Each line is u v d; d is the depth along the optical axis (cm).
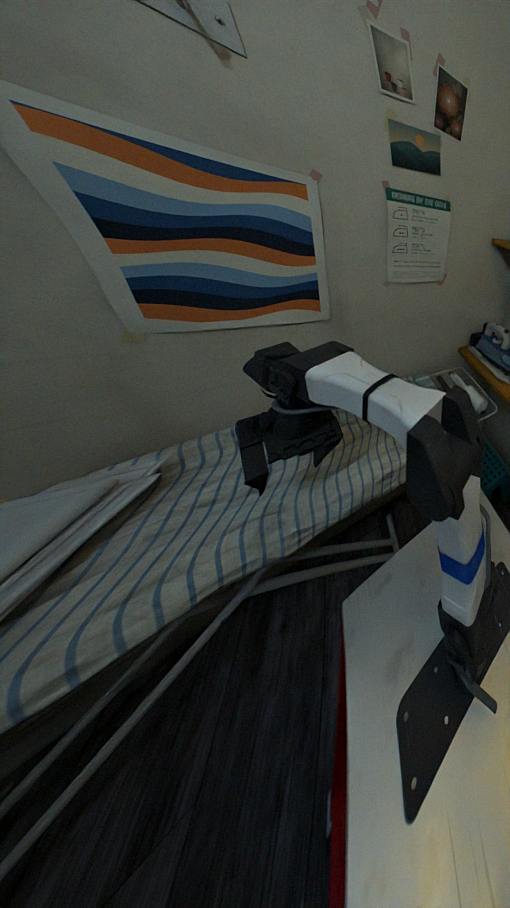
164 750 84.3
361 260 75.2
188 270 56.7
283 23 52.2
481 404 87.4
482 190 90.8
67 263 50.4
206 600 65.6
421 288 91.8
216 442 65.2
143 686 90.6
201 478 58.7
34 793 82.5
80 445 61.2
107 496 51.3
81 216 48.9
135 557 49.2
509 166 93.8
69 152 46.4
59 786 82.7
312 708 87.6
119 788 81.8
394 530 119.4
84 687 84.7
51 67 44.4
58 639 43.4
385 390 30.7
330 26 55.4
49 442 59.0
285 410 36.9
